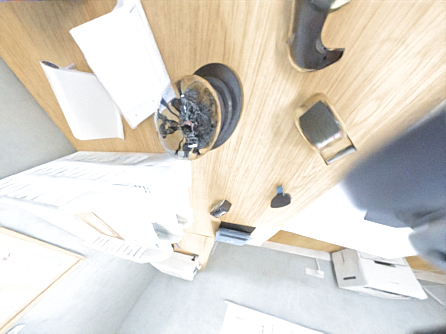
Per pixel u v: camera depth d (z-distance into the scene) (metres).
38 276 0.374
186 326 0.984
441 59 0.108
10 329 0.373
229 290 1.127
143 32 0.134
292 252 1.304
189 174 0.280
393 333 0.860
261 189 0.268
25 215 0.309
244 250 1.378
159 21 0.133
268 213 0.321
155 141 0.247
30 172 0.257
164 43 0.144
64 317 0.522
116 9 0.129
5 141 0.246
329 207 0.339
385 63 0.116
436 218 0.230
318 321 0.935
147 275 1.117
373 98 0.134
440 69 0.112
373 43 0.111
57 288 0.449
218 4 0.116
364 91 0.132
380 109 0.138
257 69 0.140
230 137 0.203
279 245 1.365
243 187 0.277
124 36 0.132
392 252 0.408
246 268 1.245
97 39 0.126
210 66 0.140
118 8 0.128
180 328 0.979
